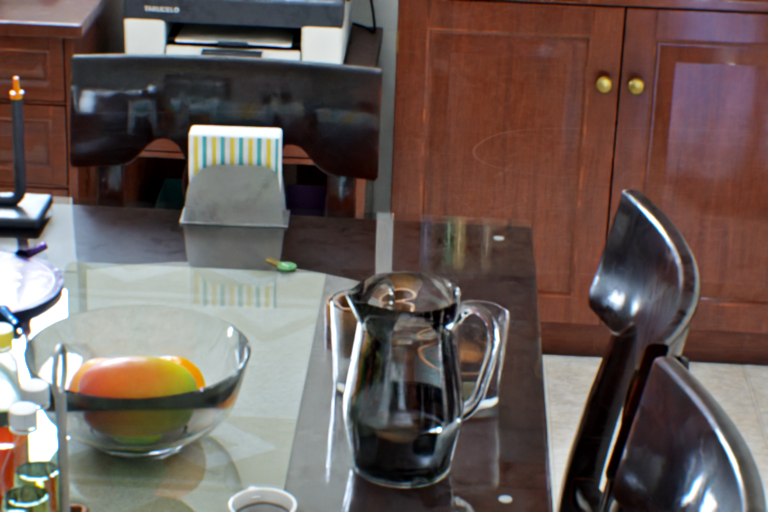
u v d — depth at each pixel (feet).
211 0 12.151
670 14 12.264
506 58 12.428
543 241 12.898
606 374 7.656
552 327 13.220
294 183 13.957
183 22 12.220
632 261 7.485
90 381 6.350
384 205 14.111
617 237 7.627
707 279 12.946
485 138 12.642
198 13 12.186
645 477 6.142
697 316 13.049
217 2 12.152
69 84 11.816
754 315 13.026
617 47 12.362
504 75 12.472
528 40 12.397
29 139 11.966
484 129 12.619
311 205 13.655
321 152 9.218
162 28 12.241
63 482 5.626
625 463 6.264
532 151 12.660
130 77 9.180
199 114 9.263
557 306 13.070
